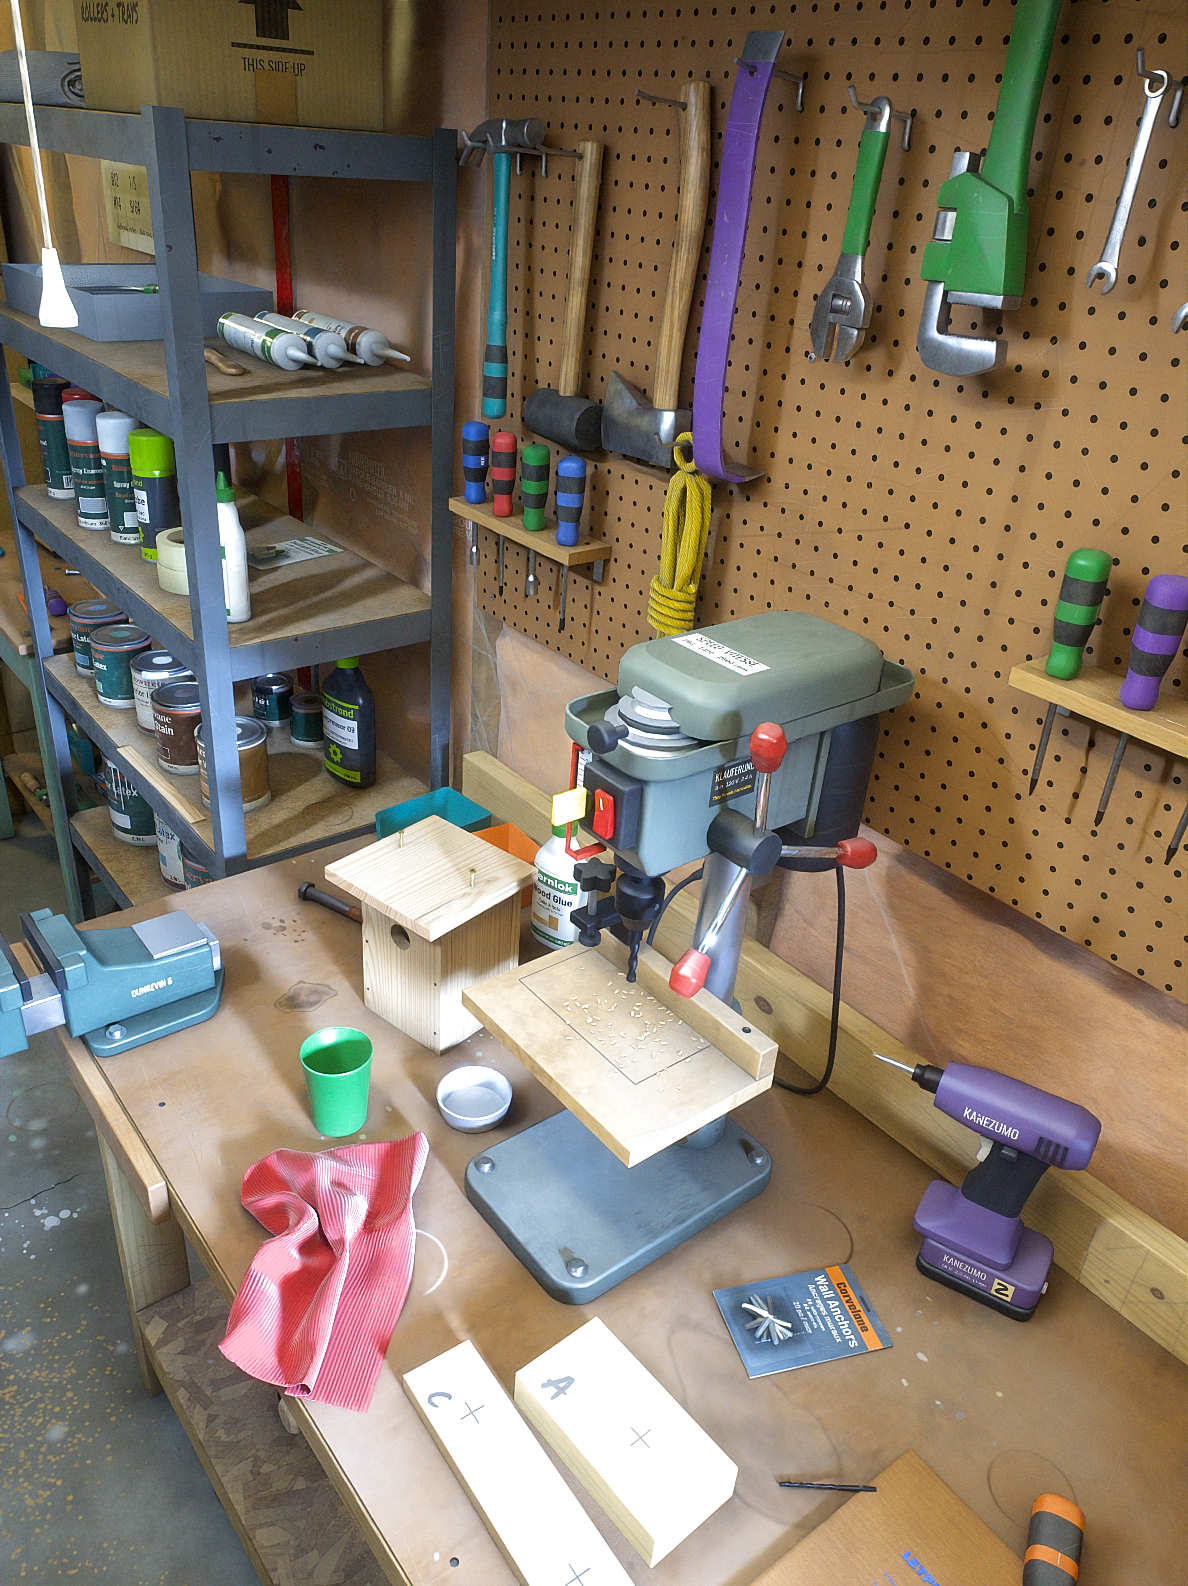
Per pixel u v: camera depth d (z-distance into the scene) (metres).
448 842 1.369
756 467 1.219
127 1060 1.312
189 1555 1.708
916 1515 0.924
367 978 1.395
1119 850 1.007
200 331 1.388
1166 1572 0.903
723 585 1.302
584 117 1.285
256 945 1.510
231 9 1.329
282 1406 1.071
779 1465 0.957
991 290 0.894
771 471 1.205
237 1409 1.679
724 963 1.114
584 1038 1.067
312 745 2.076
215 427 1.449
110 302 1.731
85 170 2.640
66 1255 2.137
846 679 0.967
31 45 2.654
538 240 1.398
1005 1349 1.065
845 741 1.036
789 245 1.115
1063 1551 0.867
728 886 1.071
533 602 1.597
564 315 1.395
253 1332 0.996
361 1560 1.514
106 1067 1.300
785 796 1.010
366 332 1.700
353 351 1.715
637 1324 1.062
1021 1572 0.892
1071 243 0.908
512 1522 0.885
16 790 3.405
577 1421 0.938
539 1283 1.093
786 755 0.985
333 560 1.932
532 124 1.287
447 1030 1.344
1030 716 1.042
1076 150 0.887
